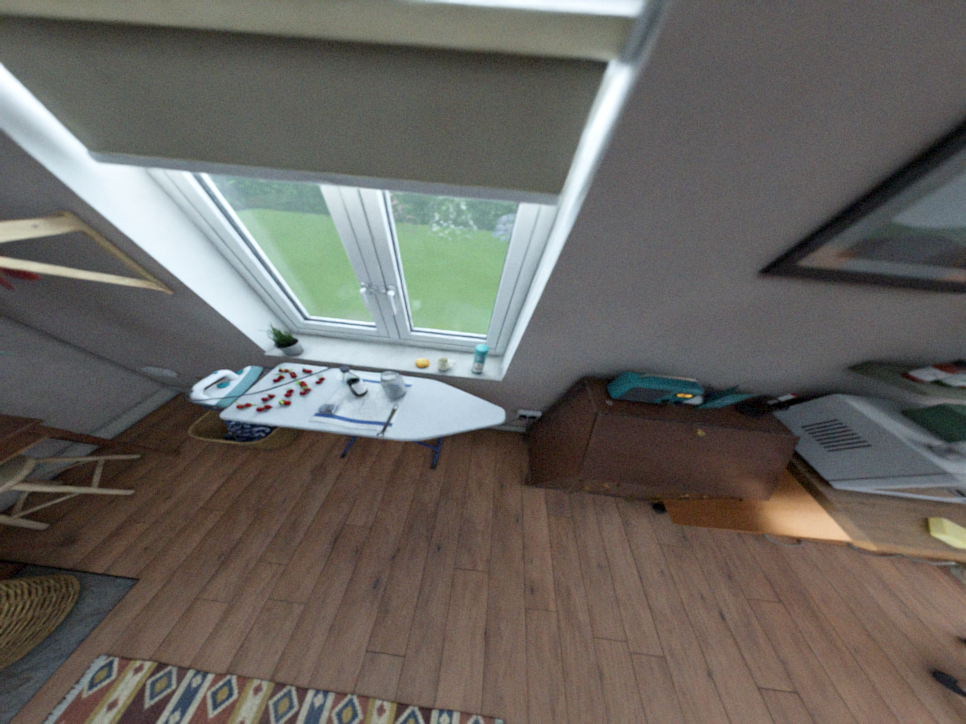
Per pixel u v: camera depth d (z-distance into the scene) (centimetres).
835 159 36.6
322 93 41.4
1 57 41.9
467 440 167.0
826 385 86.9
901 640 105.0
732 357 79.2
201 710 80.2
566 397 111.2
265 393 89.1
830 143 35.2
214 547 113.2
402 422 88.6
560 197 50.4
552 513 134.8
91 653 87.7
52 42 39.8
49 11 35.5
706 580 116.5
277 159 50.6
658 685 91.0
